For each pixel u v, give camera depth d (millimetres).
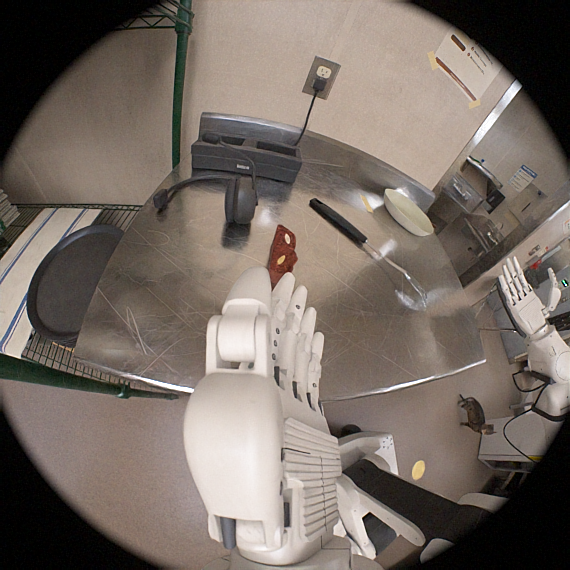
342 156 483
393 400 1119
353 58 255
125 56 185
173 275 226
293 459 56
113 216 643
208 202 311
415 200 582
